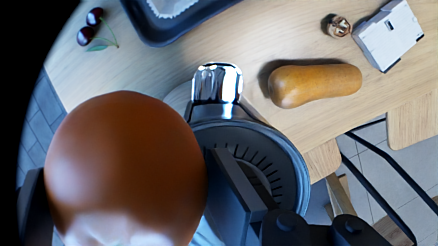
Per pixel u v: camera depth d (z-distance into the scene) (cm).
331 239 8.0
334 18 33.4
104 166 5.1
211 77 22.5
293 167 25.0
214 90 23.2
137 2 21.2
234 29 30.3
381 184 176.7
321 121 44.7
